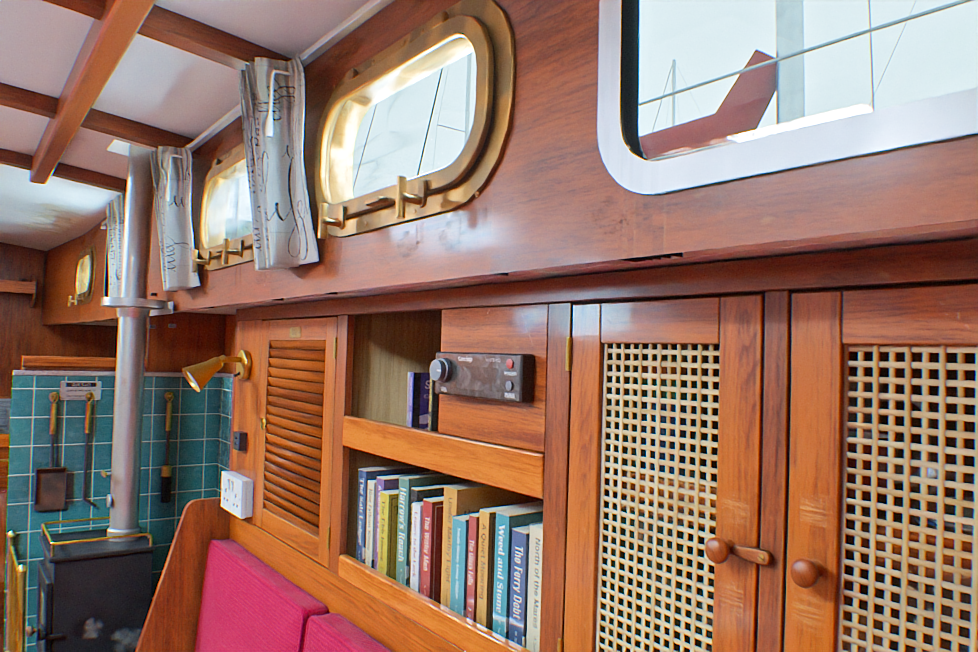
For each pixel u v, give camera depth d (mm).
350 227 1008
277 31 1100
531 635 904
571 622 800
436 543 1096
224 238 1310
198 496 2073
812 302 597
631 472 798
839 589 571
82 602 1628
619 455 767
